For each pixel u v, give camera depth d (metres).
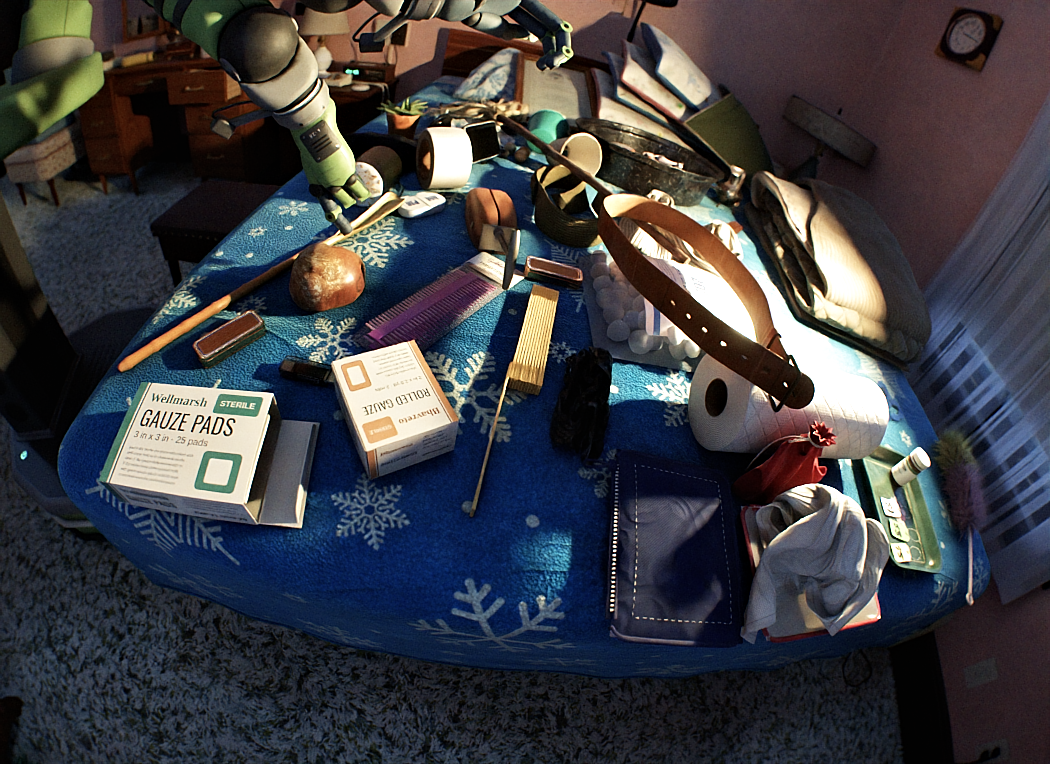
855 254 0.828
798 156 1.793
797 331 0.774
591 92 1.366
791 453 0.394
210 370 0.391
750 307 0.509
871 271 0.792
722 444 0.448
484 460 0.396
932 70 0.997
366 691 0.710
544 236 0.732
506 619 0.341
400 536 0.345
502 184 0.843
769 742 0.775
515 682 0.802
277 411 0.369
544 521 0.390
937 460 0.638
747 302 0.519
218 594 0.427
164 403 0.307
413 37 1.515
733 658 0.489
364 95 1.379
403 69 1.632
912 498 0.536
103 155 1.302
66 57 0.283
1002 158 0.768
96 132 1.198
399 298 0.538
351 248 0.583
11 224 0.394
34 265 1.084
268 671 0.666
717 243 0.590
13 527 0.553
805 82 1.497
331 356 0.449
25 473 0.486
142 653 0.570
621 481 0.411
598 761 0.711
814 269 0.823
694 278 0.618
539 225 0.738
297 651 0.718
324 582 0.318
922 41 1.004
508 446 0.436
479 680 0.786
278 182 1.886
